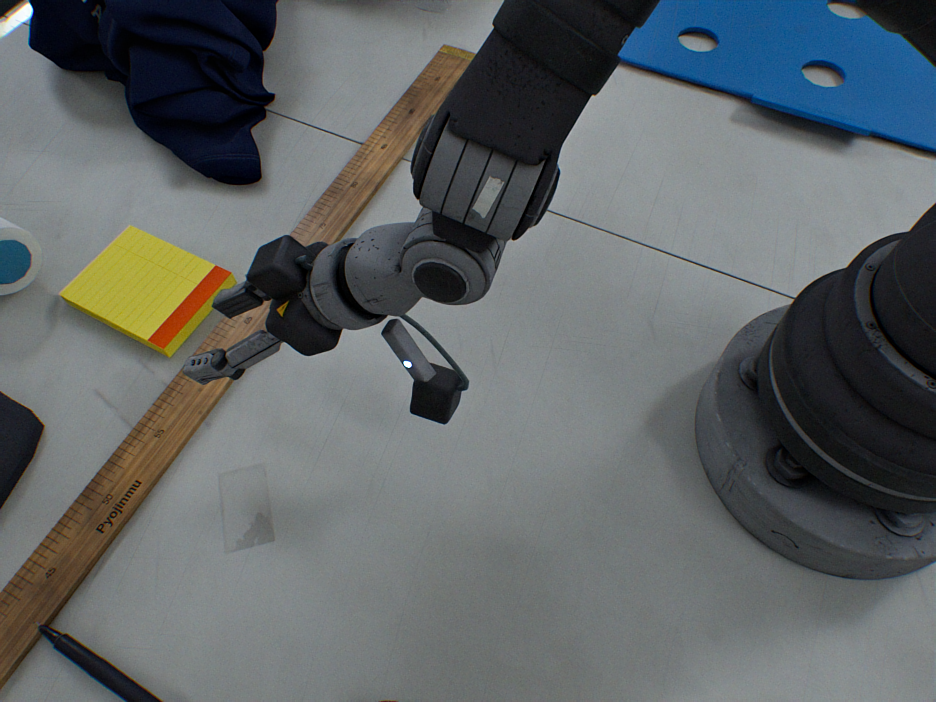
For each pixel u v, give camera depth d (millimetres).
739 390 426
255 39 629
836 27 678
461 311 517
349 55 680
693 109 630
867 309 329
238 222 567
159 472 447
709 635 395
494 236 281
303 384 486
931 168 587
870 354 318
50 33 612
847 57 654
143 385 487
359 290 330
